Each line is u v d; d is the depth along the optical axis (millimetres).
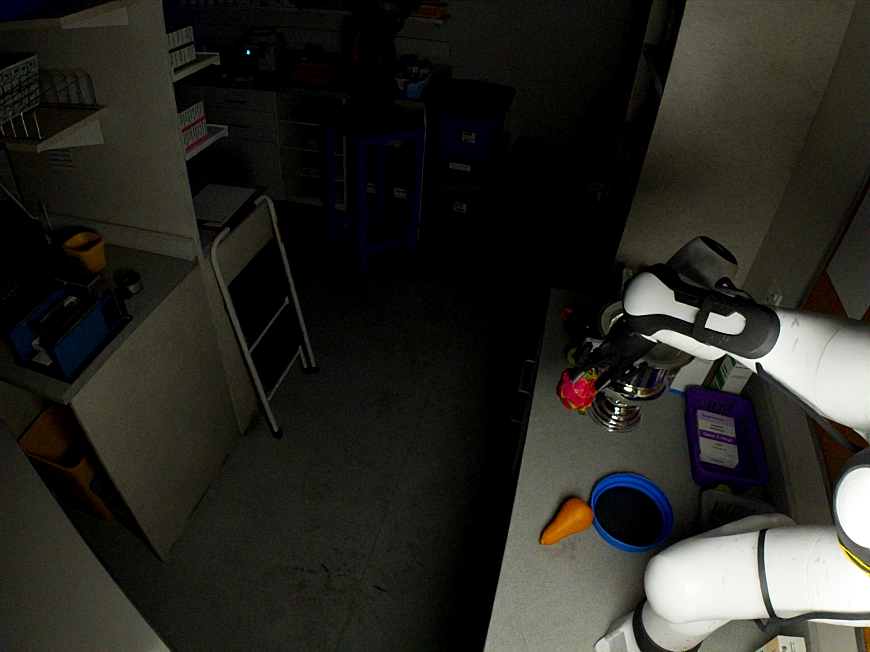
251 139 3385
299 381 2603
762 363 557
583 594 987
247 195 2031
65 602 919
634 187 1626
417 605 1844
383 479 2232
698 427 1281
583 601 976
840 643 760
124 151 1547
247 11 3432
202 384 1930
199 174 2682
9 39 1373
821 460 969
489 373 2727
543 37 3124
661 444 1272
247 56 3207
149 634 902
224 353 2045
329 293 3117
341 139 3511
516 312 3100
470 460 2331
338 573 1913
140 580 1806
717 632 927
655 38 1870
